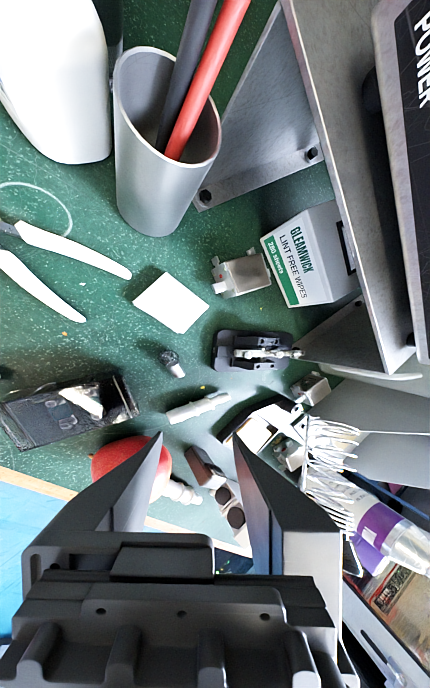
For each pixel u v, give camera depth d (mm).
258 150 167
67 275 155
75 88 98
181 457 248
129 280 174
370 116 99
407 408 265
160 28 143
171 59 86
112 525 71
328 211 172
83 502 73
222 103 171
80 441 191
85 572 54
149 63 86
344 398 326
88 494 77
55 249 141
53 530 62
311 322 287
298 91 123
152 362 202
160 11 140
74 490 201
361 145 101
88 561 58
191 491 250
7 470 172
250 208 205
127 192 126
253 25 166
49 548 57
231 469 293
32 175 134
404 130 87
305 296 226
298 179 220
